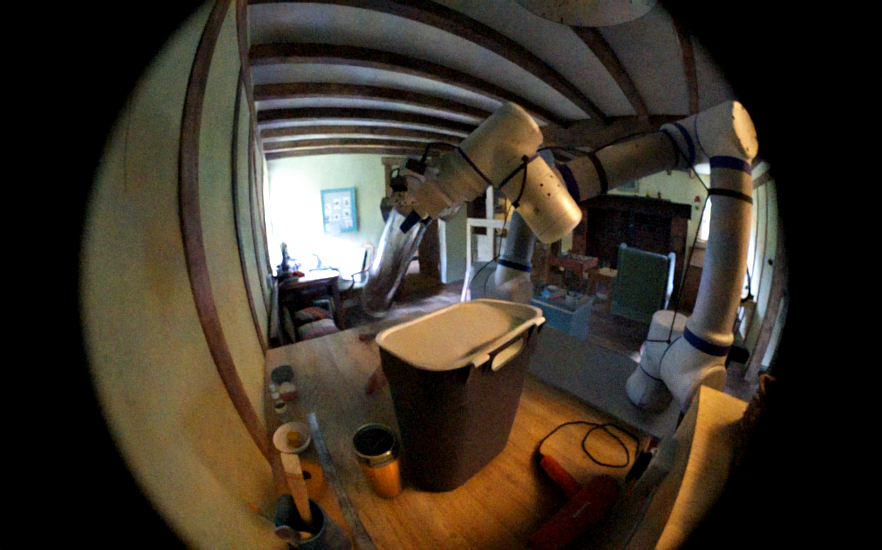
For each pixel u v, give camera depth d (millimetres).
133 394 93
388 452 352
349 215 3527
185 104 211
